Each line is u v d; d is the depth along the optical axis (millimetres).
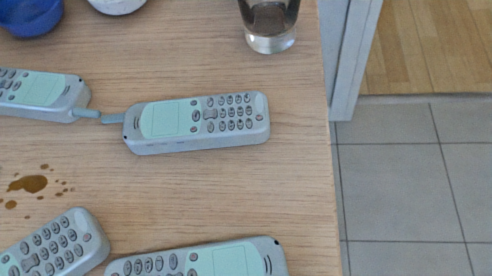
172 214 327
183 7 462
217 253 283
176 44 431
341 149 1186
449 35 1381
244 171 341
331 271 291
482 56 1319
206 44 426
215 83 396
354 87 1093
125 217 330
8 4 462
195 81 400
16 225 335
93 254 294
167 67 414
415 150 1161
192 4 463
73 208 313
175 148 350
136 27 452
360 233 1049
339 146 1192
